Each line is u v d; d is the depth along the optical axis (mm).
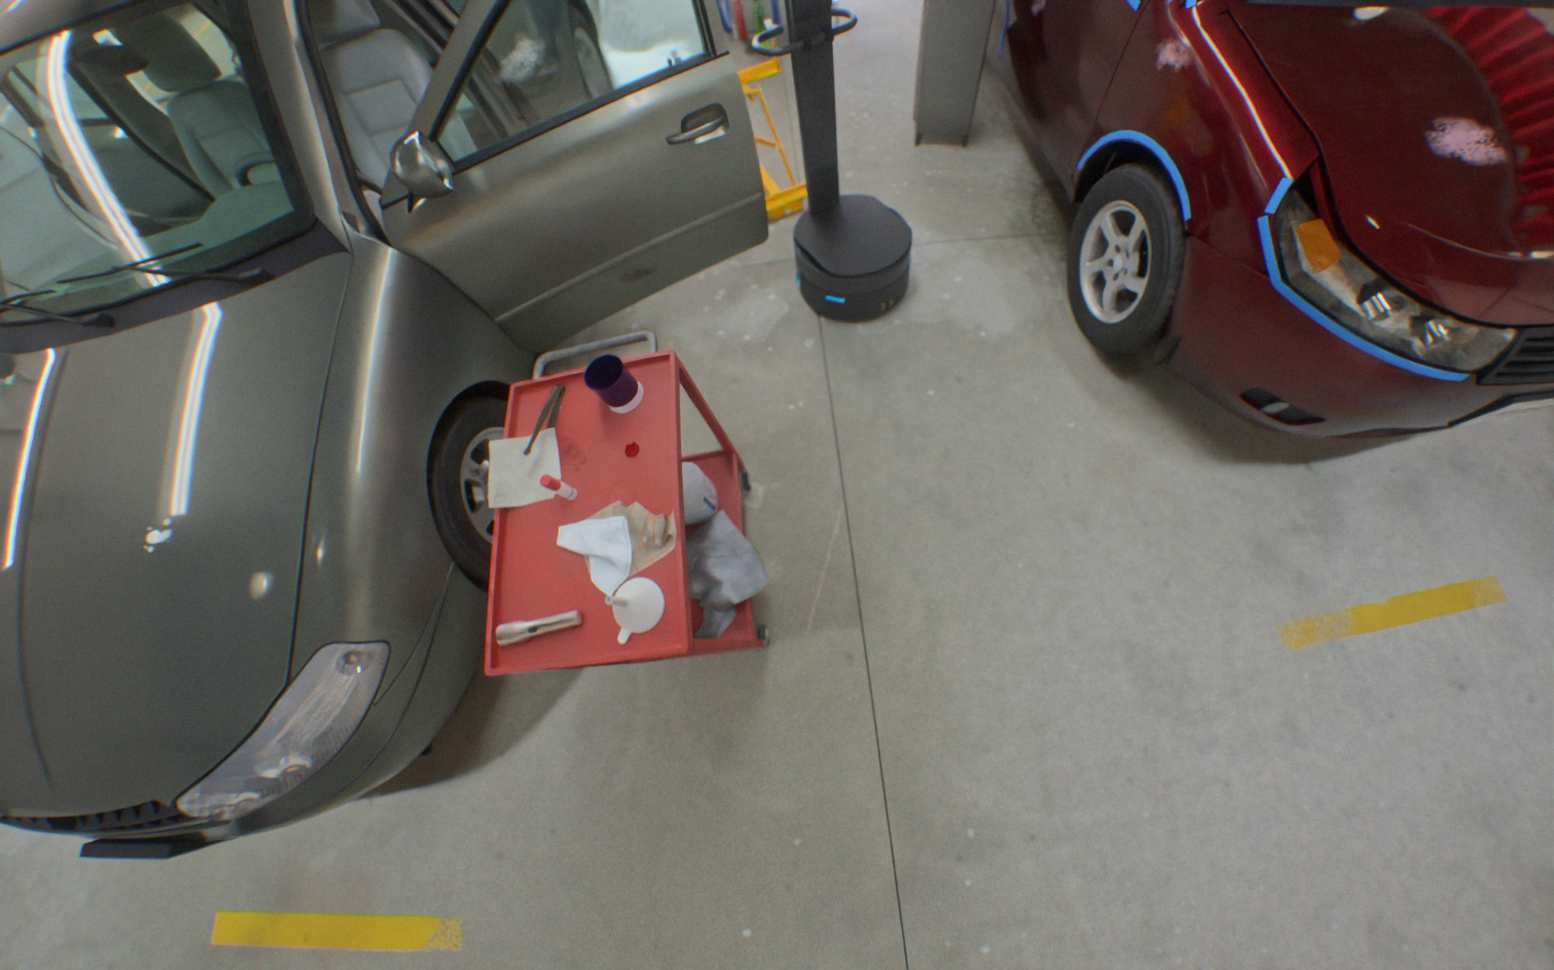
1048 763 1368
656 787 1412
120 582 838
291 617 859
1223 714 1371
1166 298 1372
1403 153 845
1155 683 1424
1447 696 1317
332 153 1037
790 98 2652
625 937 1258
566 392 1009
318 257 1045
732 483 1508
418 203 1102
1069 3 1431
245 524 879
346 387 975
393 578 993
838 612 1580
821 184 1733
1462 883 1130
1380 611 1434
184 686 812
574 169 1196
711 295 2098
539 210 1227
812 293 1900
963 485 1709
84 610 826
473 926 1278
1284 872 1196
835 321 1999
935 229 2167
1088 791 1329
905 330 1962
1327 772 1279
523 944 1257
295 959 1250
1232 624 1466
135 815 806
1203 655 1440
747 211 1587
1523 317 829
